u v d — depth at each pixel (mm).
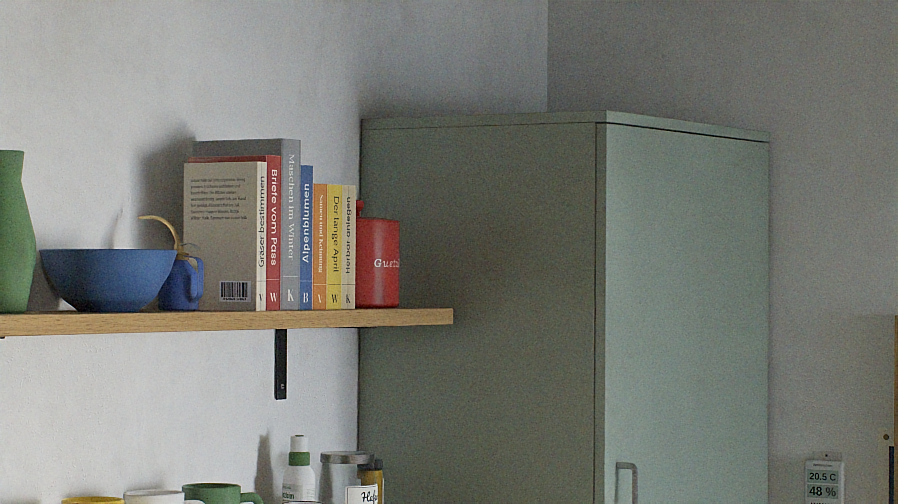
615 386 3517
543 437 3543
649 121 3611
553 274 3537
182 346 3345
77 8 3153
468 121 3621
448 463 3632
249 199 3205
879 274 3903
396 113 3821
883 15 3905
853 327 3926
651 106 4133
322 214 3328
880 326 3901
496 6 4093
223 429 3427
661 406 3648
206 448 3393
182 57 3346
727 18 4057
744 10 4040
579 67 4211
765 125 4016
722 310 3836
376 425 3704
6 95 3035
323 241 3330
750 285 3930
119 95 3228
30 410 3074
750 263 3930
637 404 3578
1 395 3027
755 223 3947
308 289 3301
